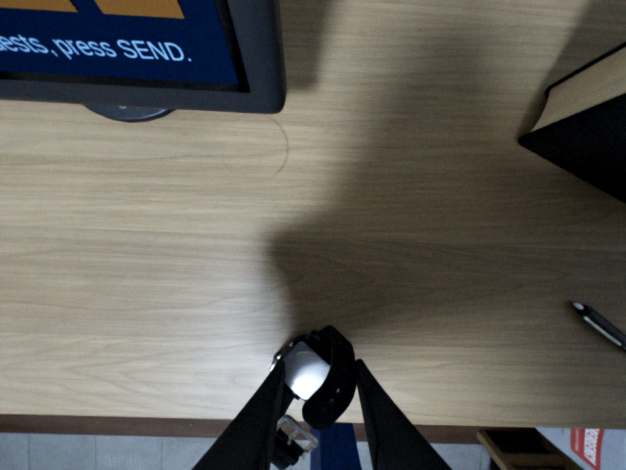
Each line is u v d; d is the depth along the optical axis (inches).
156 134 7.09
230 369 7.57
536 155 7.34
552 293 7.61
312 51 7.03
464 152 7.29
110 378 7.51
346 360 5.77
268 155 7.19
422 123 7.21
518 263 7.53
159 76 3.62
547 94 7.09
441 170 7.31
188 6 2.78
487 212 7.42
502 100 7.22
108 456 40.56
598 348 7.75
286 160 7.21
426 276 7.50
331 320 7.53
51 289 7.31
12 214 7.15
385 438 3.94
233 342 7.52
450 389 7.74
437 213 7.39
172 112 7.06
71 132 7.04
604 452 27.59
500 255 7.51
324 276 7.44
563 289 7.61
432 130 7.23
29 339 7.39
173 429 40.34
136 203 7.20
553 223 7.48
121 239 7.26
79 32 3.08
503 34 7.10
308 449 5.09
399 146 7.24
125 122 7.05
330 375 5.11
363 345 7.60
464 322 7.62
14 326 7.36
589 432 28.93
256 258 7.37
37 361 7.44
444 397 7.76
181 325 7.45
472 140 7.27
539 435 40.90
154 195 7.20
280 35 3.40
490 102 7.21
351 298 7.50
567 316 7.67
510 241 7.49
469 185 7.36
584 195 7.44
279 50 3.44
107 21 2.96
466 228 7.43
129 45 3.21
